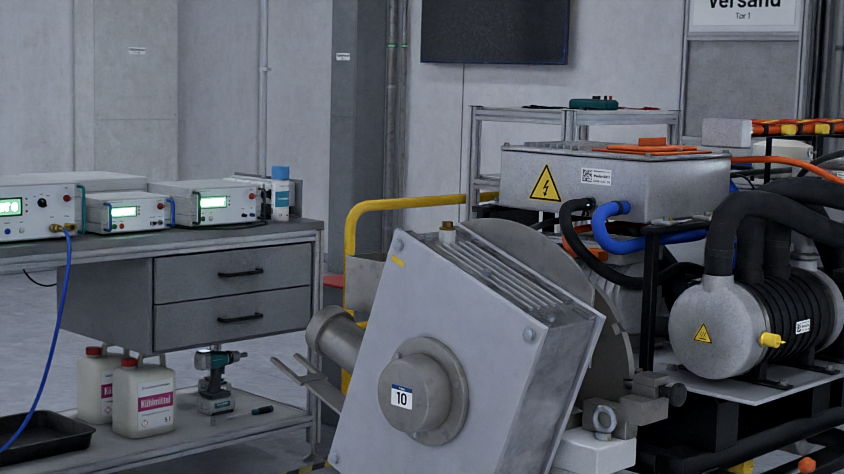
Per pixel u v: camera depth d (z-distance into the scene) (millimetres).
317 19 9479
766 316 2198
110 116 8794
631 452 2087
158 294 4099
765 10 6127
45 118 8722
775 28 6099
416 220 8898
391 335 2093
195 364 4585
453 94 8565
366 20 8816
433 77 8685
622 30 7569
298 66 9669
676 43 7313
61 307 3777
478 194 4979
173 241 4121
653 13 7408
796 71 6056
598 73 7714
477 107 4919
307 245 4536
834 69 6571
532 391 1939
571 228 2315
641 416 2044
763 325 2189
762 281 2283
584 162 2404
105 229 3983
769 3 6109
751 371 2262
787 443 2481
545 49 7838
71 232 3910
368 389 2142
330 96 9438
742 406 2617
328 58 9424
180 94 9498
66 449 4102
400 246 2054
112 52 8750
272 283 4438
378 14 8892
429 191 8789
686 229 2343
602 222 2268
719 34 6305
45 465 3980
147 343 4119
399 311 2075
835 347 2477
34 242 3819
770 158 2624
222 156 9840
